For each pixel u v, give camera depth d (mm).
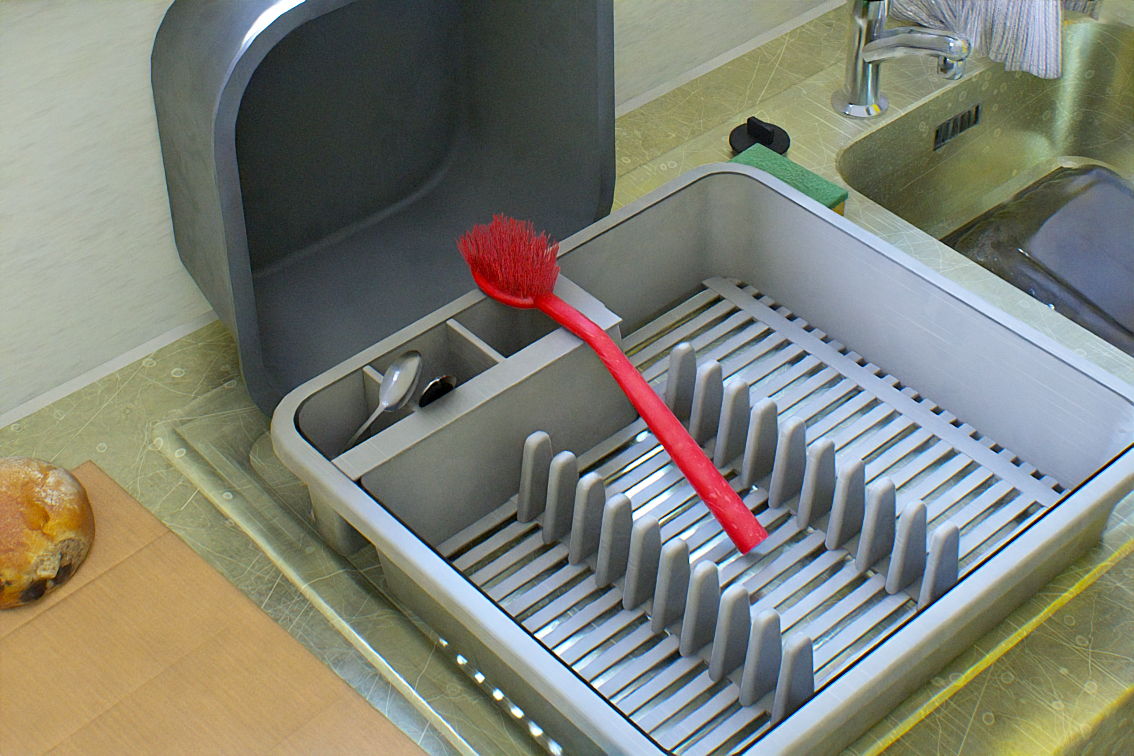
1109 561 1280
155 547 1297
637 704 1181
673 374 1352
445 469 1276
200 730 1178
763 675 1171
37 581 1252
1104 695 1197
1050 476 1329
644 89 1719
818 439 1272
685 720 1171
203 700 1196
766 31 1799
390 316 1462
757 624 1151
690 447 1283
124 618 1249
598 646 1220
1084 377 1289
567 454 1264
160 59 1331
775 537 1289
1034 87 1818
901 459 1348
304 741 1171
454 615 1149
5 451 1377
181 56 1304
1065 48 1823
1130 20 1811
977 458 1344
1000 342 1334
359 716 1185
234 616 1249
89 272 1399
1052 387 1310
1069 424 1307
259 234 1472
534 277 1332
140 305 1444
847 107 1690
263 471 1364
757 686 1172
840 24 1815
